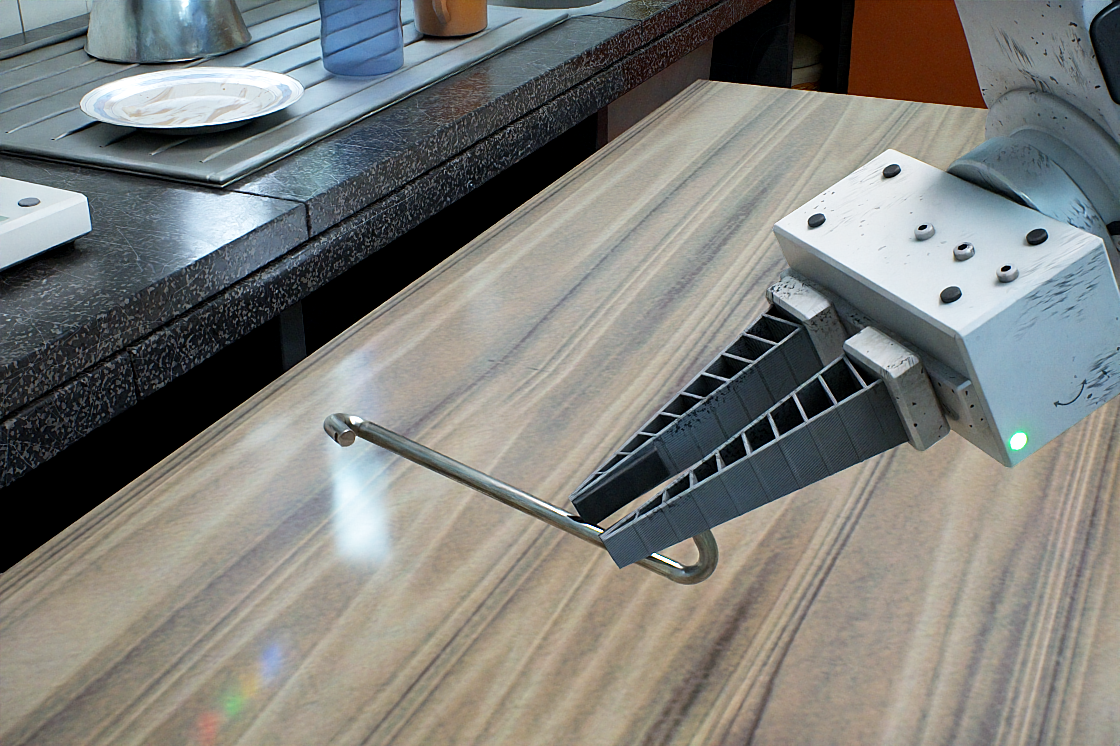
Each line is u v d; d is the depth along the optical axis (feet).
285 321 3.516
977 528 2.512
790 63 7.094
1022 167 1.444
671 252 3.708
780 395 1.542
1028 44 1.424
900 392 1.378
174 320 3.031
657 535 1.428
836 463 1.423
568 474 2.698
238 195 3.443
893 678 2.145
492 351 3.187
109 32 4.578
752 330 1.573
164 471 2.728
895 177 1.582
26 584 2.396
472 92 4.247
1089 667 2.163
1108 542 2.467
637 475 1.508
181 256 3.089
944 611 2.295
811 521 2.540
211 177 3.493
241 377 3.626
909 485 2.646
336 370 3.111
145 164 3.583
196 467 2.740
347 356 3.173
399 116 4.030
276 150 3.675
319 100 4.164
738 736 2.034
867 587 2.357
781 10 6.951
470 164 4.074
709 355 3.154
